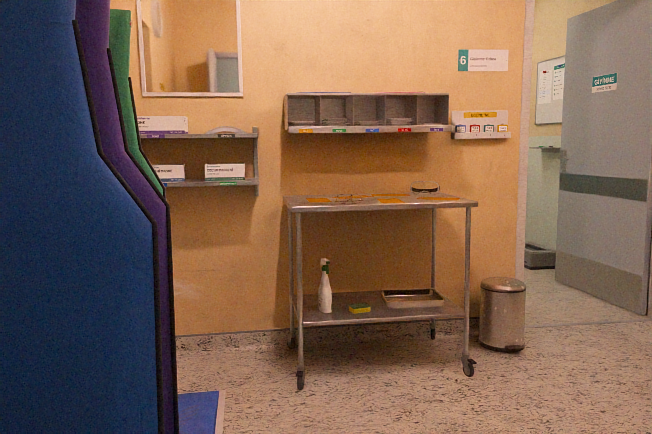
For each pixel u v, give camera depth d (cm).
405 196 289.5
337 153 307.0
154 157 292.8
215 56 290.3
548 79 503.4
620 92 376.6
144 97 288.3
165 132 275.1
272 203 305.2
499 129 315.7
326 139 305.1
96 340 62.0
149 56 285.5
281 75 297.2
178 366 290.7
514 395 253.7
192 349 308.6
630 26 366.4
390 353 304.4
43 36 57.0
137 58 285.4
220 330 309.9
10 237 59.2
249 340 312.9
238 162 299.6
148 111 289.5
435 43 307.4
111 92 76.1
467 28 309.0
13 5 56.1
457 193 320.4
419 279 323.7
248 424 230.0
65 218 59.4
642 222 360.9
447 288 327.0
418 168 315.1
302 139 303.2
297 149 303.5
